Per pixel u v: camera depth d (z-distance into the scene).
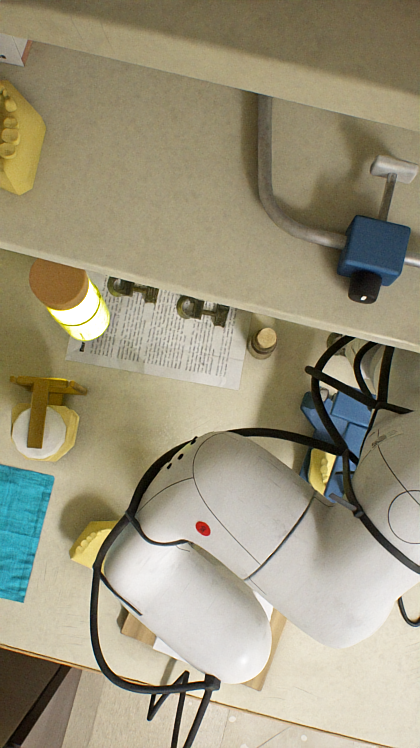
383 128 0.461
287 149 0.459
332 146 0.459
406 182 0.442
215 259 0.449
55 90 0.464
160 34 0.189
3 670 1.189
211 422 0.915
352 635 0.438
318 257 0.449
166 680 0.873
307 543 0.437
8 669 1.201
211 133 0.460
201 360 0.926
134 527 0.519
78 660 0.877
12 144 0.430
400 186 0.455
